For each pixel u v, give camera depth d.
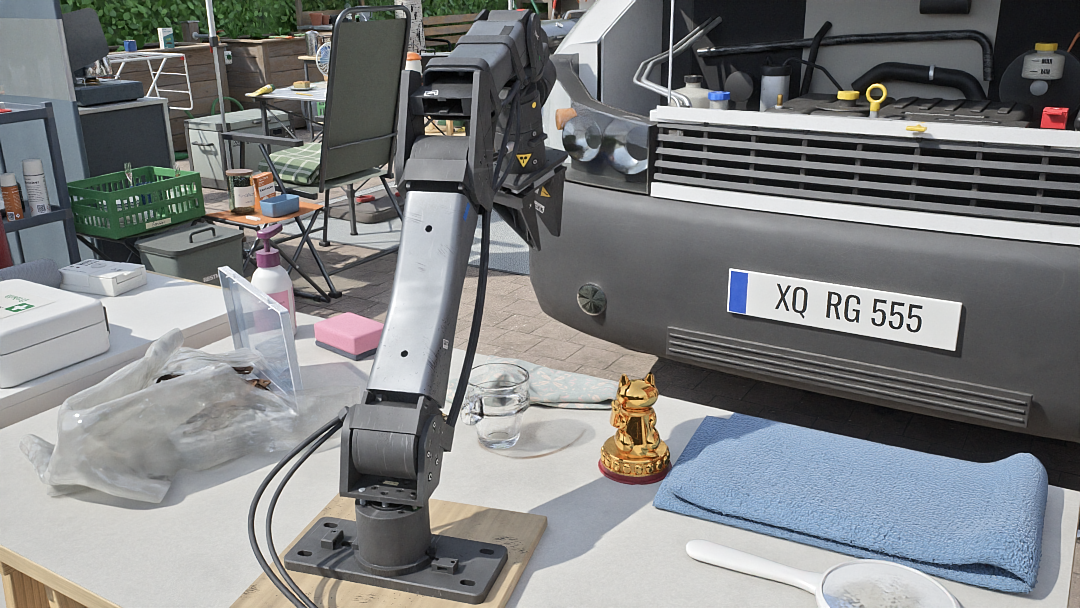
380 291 4.051
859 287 2.106
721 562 0.837
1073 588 2.044
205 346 1.372
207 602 0.808
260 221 3.560
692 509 0.921
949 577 0.817
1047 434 2.057
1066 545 0.866
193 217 3.593
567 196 2.545
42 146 3.782
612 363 3.266
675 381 3.111
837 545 0.860
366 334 1.313
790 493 0.920
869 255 2.079
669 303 2.391
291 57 8.198
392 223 5.150
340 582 0.812
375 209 5.197
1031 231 1.928
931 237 2.021
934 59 2.568
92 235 3.422
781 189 2.190
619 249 2.440
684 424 1.110
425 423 0.792
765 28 2.787
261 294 1.088
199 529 0.915
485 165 0.896
